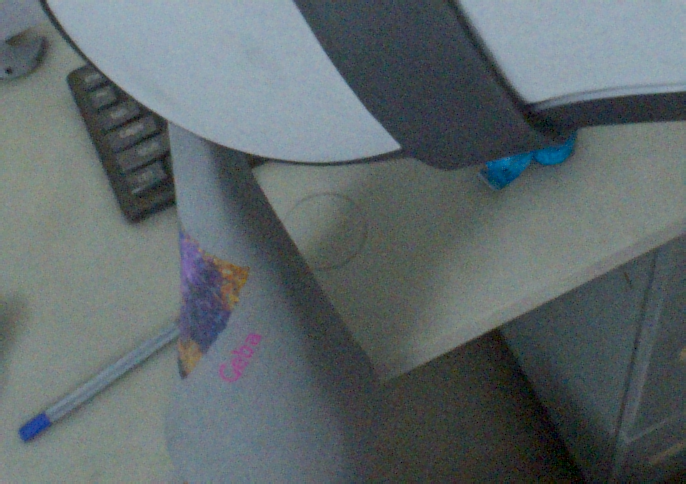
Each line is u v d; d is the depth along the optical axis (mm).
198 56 177
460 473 1444
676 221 808
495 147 183
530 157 832
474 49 162
